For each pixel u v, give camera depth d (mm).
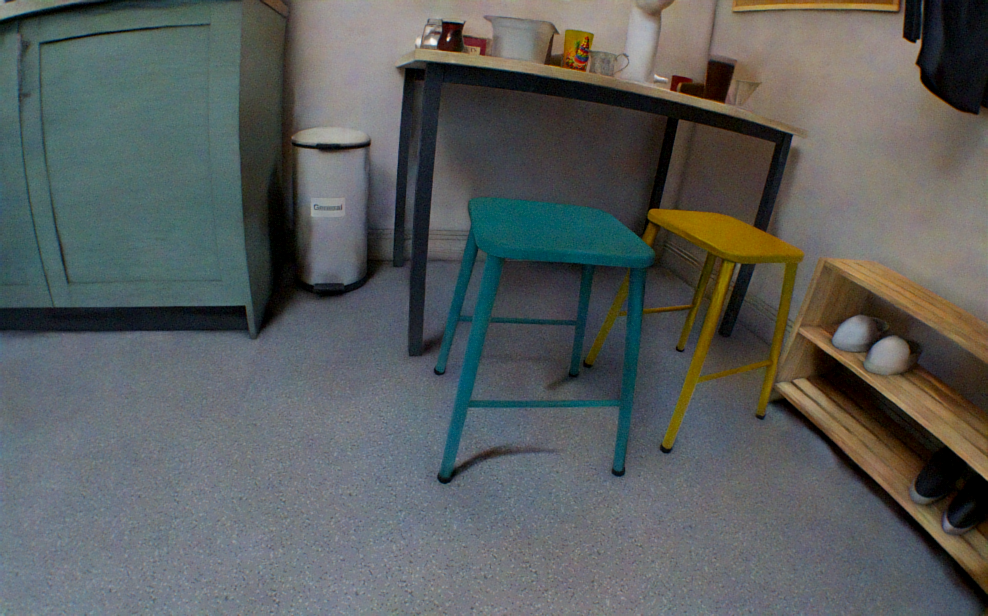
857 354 963
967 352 833
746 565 690
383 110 1504
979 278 802
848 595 611
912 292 876
